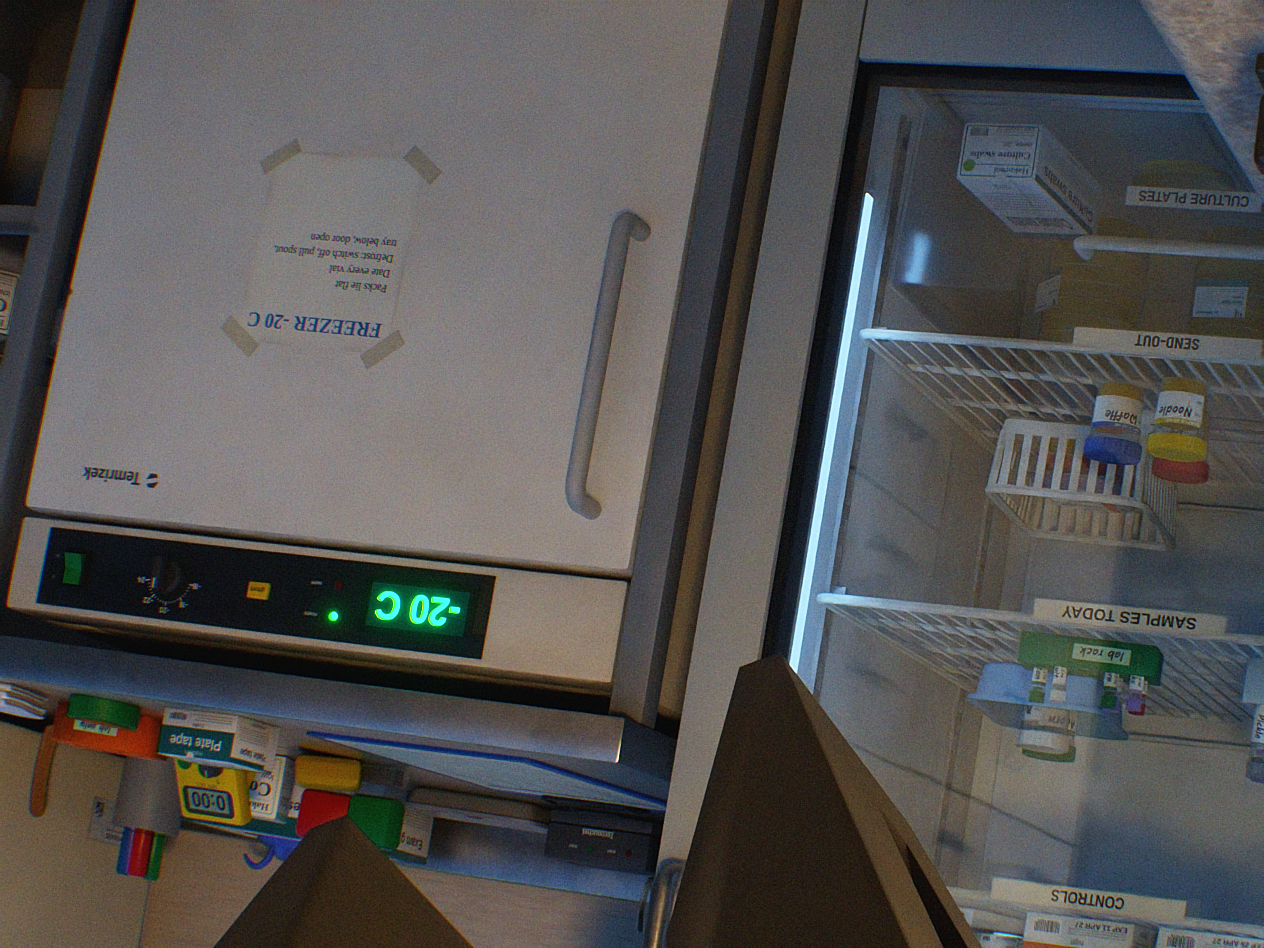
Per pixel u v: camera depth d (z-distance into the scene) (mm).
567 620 2359
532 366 2420
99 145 3419
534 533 2383
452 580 2399
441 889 3045
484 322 2445
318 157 2537
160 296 2559
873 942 79
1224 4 549
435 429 2436
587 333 2411
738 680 98
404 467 2437
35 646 2473
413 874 3059
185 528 2514
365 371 2471
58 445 2558
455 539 2406
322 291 2503
